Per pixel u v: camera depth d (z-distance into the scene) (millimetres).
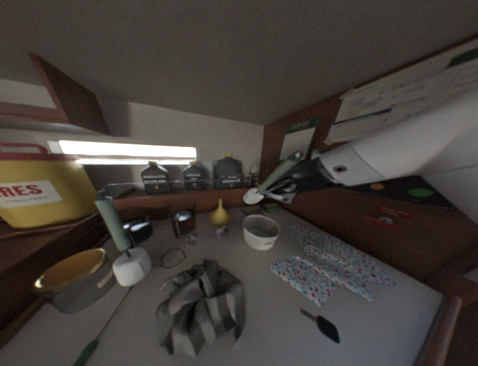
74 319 184
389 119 282
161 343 159
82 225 315
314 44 219
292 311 199
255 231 416
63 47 242
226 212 474
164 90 385
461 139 76
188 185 571
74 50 248
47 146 424
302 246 348
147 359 149
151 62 273
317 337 170
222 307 188
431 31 192
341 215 397
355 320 189
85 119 364
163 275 256
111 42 228
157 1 166
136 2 168
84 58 268
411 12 169
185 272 225
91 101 396
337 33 199
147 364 145
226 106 485
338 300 216
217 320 181
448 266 231
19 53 260
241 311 189
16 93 370
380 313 199
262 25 191
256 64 269
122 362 146
